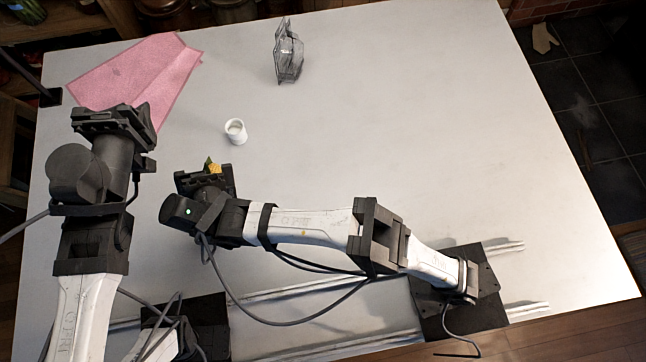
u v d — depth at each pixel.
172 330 0.702
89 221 0.537
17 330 0.909
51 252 0.979
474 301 0.818
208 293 0.936
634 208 1.891
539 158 1.064
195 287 0.942
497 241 0.977
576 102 2.127
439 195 1.026
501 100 1.137
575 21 2.347
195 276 0.952
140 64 1.200
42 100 1.141
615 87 2.162
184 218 0.646
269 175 1.054
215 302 0.903
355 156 1.073
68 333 0.475
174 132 1.108
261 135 1.101
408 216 1.005
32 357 0.886
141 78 1.180
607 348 1.658
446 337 0.868
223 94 1.156
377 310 0.917
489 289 0.897
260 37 1.238
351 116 1.122
